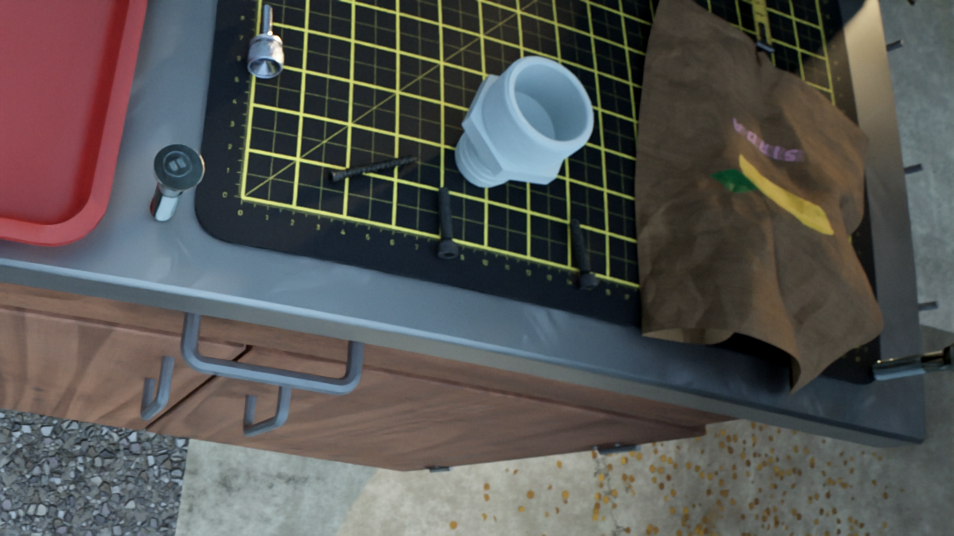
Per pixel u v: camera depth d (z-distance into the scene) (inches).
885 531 48.12
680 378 14.11
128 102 14.89
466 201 14.47
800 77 15.14
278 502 48.80
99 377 29.67
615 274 14.27
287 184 14.49
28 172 14.54
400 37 15.01
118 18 14.73
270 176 14.51
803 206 13.45
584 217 14.45
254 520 48.63
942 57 55.06
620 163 14.65
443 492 48.86
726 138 13.75
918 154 53.34
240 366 17.74
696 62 14.48
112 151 13.69
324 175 14.52
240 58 14.89
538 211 14.46
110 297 15.41
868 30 15.60
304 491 48.90
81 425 49.51
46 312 21.61
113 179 14.65
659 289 13.66
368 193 14.47
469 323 14.26
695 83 14.37
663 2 14.78
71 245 14.45
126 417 40.43
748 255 12.48
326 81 14.83
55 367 29.08
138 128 14.81
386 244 14.32
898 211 14.78
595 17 15.22
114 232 14.49
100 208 13.53
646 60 14.88
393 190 14.49
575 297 14.19
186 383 27.90
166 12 15.21
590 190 14.54
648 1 15.34
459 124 14.72
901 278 14.51
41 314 21.60
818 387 14.08
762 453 49.15
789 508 48.49
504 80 12.01
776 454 49.13
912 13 55.77
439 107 14.77
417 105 14.77
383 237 14.34
